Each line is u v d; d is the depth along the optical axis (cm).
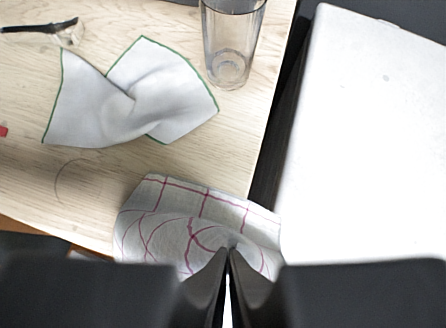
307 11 66.1
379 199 40.8
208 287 7.8
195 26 41.1
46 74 38.4
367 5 58.8
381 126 43.7
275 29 41.5
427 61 47.6
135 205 32.6
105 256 103.1
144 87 36.5
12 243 116.1
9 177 34.4
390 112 44.5
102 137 35.0
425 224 40.0
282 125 58.0
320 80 45.3
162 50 39.6
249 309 5.7
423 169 42.2
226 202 34.7
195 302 6.2
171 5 42.0
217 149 36.5
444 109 45.2
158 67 38.3
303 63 49.7
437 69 47.3
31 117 36.6
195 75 38.8
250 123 37.5
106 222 33.7
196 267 18.4
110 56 39.4
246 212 34.7
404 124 44.0
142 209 32.1
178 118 35.1
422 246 39.2
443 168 42.4
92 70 36.5
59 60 39.0
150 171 35.4
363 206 40.4
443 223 40.2
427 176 42.0
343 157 42.2
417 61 47.4
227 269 12.8
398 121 44.1
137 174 35.3
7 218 61.0
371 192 41.0
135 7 41.7
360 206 40.4
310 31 50.8
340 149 42.5
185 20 41.3
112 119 34.9
